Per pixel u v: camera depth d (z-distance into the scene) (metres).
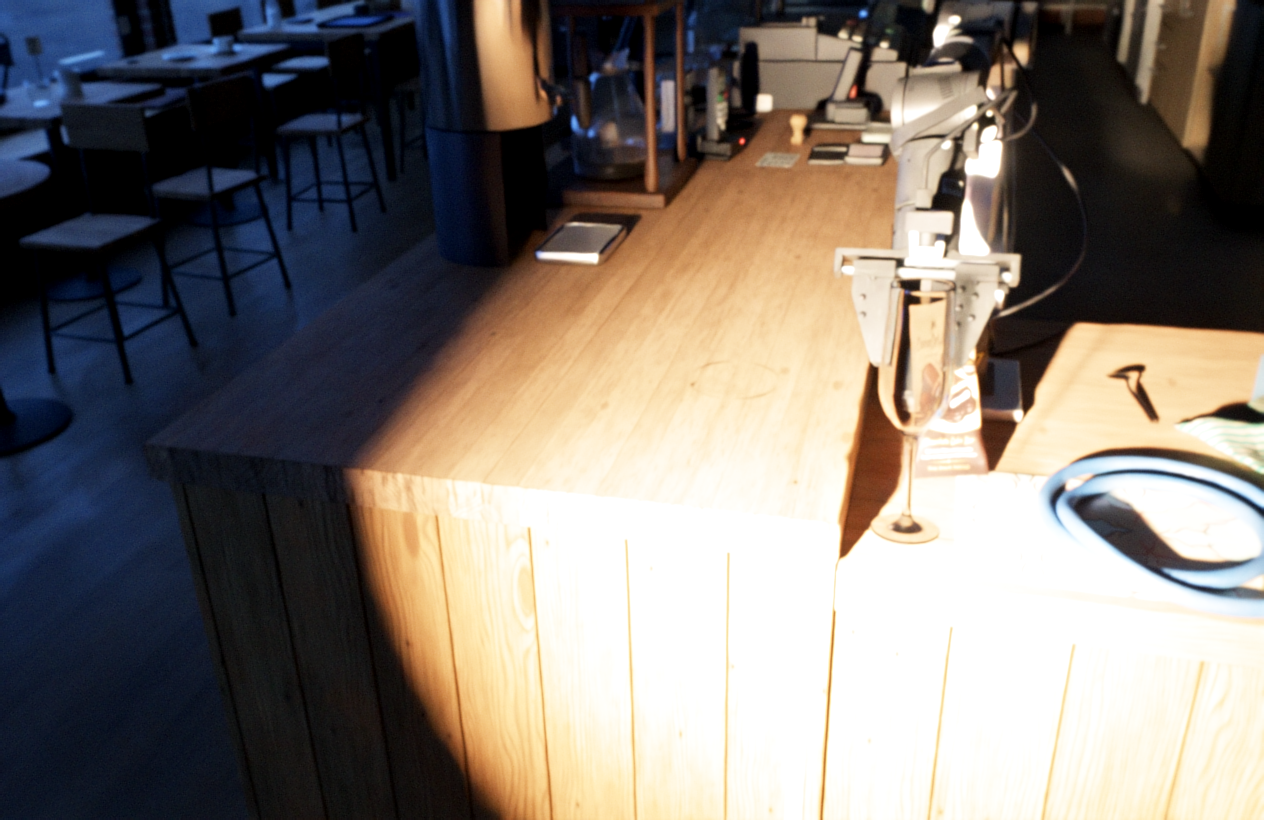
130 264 4.824
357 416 1.262
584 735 1.227
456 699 1.259
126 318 4.232
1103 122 6.459
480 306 1.559
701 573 1.090
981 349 1.316
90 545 2.796
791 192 2.012
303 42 5.726
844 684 1.098
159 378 3.711
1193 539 1.060
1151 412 1.300
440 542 1.173
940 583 1.017
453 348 1.428
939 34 1.143
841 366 1.329
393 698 1.287
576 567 1.130
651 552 1.096
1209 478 1.141
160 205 4.180
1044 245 4.550
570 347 1.415
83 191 5.608
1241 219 4.609
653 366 1.351
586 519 1.096
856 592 1.044
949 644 1.071
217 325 4.126
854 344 1.386
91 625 2.495
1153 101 6.342
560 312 1.525
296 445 1.204
